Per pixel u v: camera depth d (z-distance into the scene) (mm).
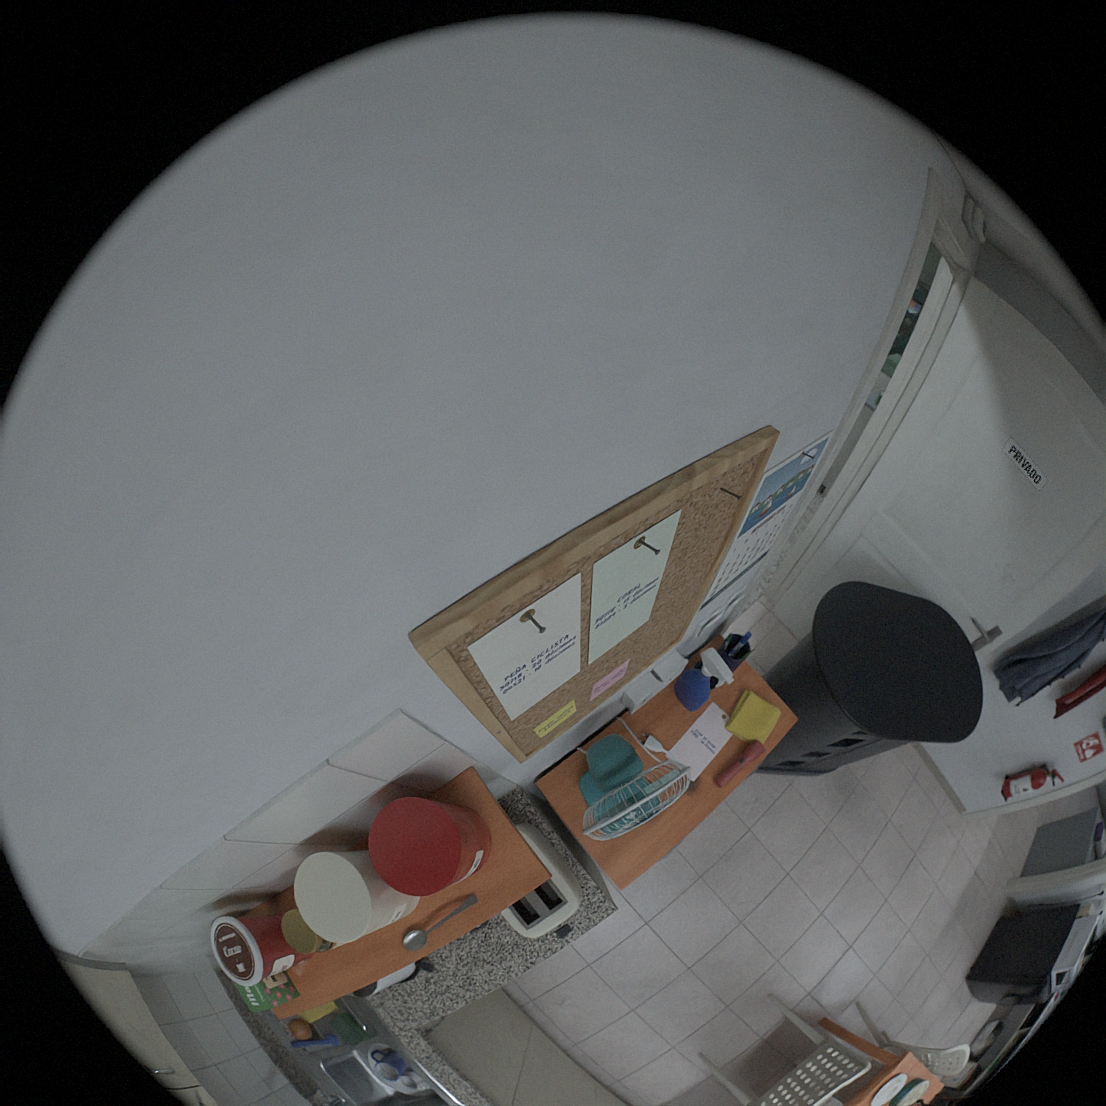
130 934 169
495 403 159
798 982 1229
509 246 101
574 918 783
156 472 75
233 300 58
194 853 216
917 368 805
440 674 273
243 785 218
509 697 404
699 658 1124
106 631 85
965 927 1130
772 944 1354
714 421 284
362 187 54
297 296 73
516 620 298
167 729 138
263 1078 316
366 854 384
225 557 119
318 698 221
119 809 124
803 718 1162
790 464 479
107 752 105
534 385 164
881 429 1073
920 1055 487
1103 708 505
